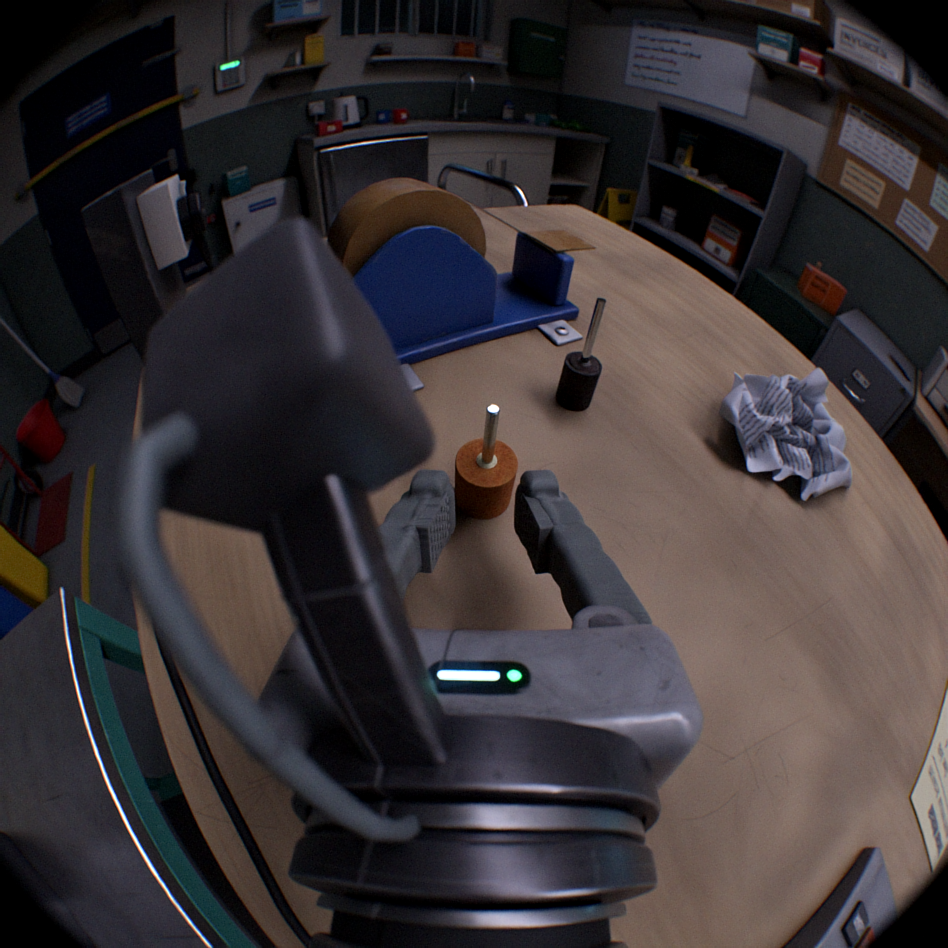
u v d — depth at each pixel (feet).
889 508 0.792
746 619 0.617
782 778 0.417
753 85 2.663
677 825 0.403
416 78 4.805
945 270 1.662
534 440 0.842
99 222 0.540
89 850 0.199
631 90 4.675
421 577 0.657
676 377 1.013
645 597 0.648
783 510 0.769
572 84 5.613
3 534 2.165
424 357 0.966
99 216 0.527
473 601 0.638
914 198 1.539
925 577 0.635
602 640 0.245
